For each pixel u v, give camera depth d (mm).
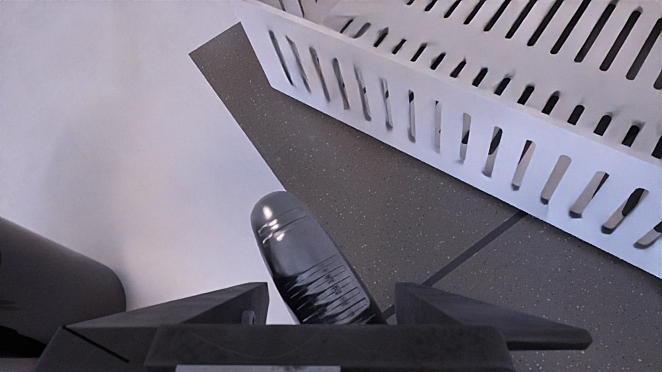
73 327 73
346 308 148
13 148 303
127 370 66
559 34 245
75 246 257
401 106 199
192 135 277
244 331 66
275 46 233
